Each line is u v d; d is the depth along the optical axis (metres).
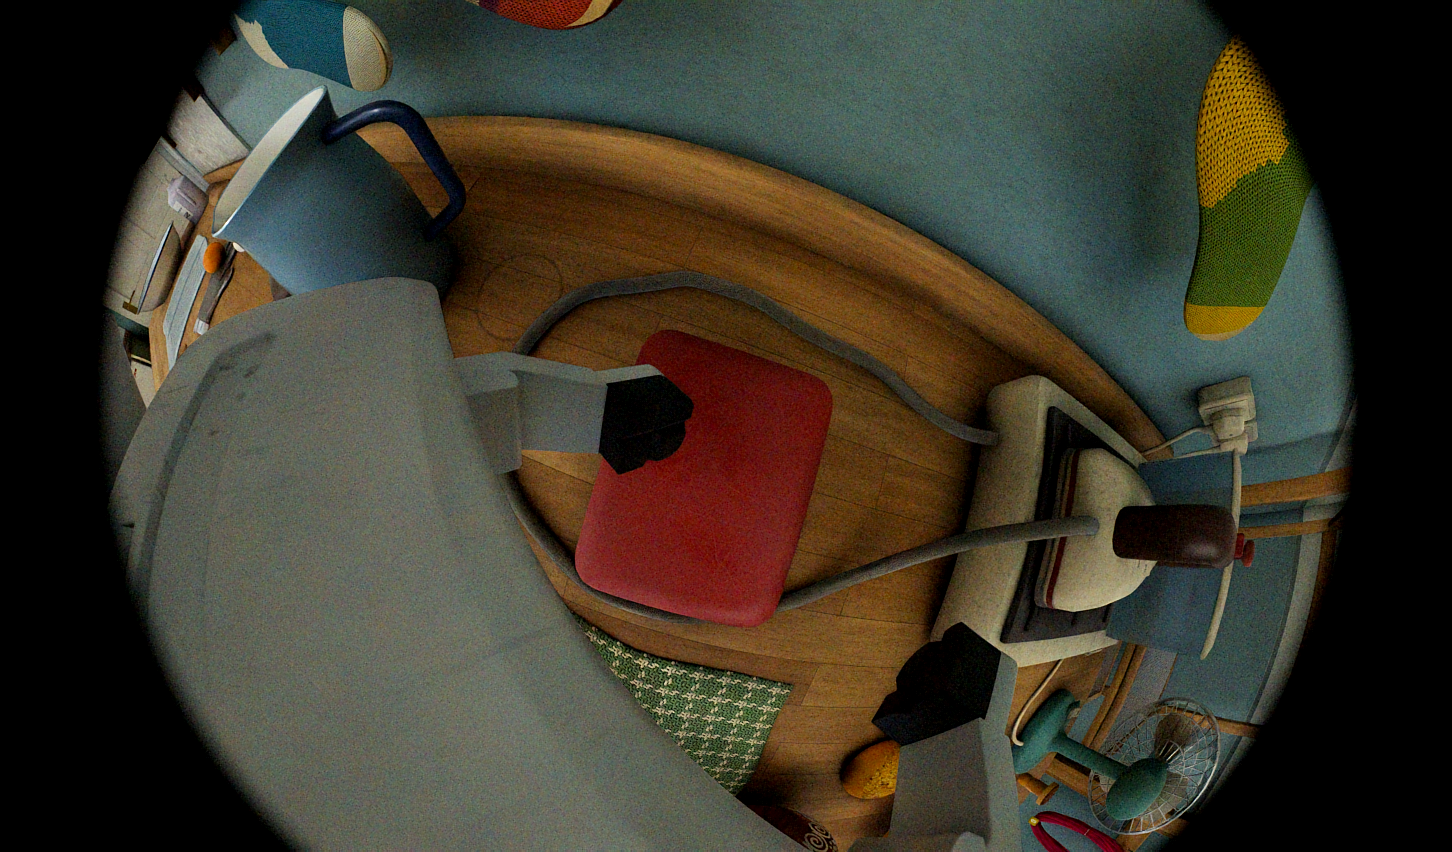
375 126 0.183
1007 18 0.062
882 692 0.213
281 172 0.051
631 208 0.259
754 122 0.190
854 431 0.249
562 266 0.243
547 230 0.247
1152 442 0.267
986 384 0.276
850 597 0.226
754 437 0.158
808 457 0.159
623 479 0.147
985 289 0.226
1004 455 0.216
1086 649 0.168
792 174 0.226
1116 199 0.109
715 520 0.149
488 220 0.242
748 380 0.162
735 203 0.245
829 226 0.236
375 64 0.079
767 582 0.146
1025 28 0.061
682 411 0.078
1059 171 0.123
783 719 0.201
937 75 0.114
